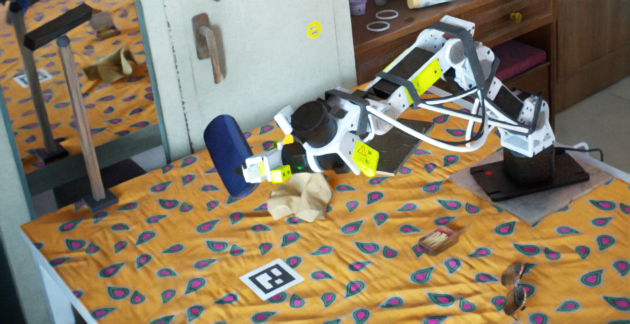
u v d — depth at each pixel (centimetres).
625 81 402.1
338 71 253.4
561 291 163.6
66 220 200.1
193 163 216.7
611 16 385.9
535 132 187.0
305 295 169.5
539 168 191.0
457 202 191.6
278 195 193.7
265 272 176.8
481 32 306.5
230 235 189.0
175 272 179.6
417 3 294.4
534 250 174.8
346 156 153.7
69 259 187.0
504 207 186.8
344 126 152.7
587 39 380.1
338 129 153.2
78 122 196.0
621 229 178.0
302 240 185.0
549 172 191.8
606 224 179.9
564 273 168.0
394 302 165.4
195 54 226.4
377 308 164.4
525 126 182.2
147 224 195.6
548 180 192.1
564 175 193.2
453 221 185.8
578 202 187.4
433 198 193.8
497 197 188.4
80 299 175.0
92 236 193.6
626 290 162.2
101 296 175.2
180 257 183.9
